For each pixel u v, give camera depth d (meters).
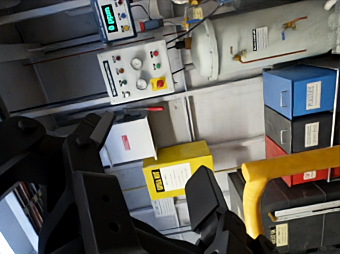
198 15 1.206
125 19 1.172
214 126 1.980
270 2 1.568
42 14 1.221
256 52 1.294
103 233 0.053
